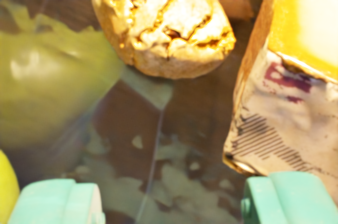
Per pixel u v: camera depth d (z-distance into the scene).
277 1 0.185
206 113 0.308
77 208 0.097
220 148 0.316
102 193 0.351
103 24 0.271
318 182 0.103
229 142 0.184
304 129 0.172
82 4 0.297
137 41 0.259
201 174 0.327
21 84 0.329
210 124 0.311
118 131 0.327
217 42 0.265
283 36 0.172
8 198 0.319
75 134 0.336
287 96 0.170
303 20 0.182
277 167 0.180
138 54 0.260
